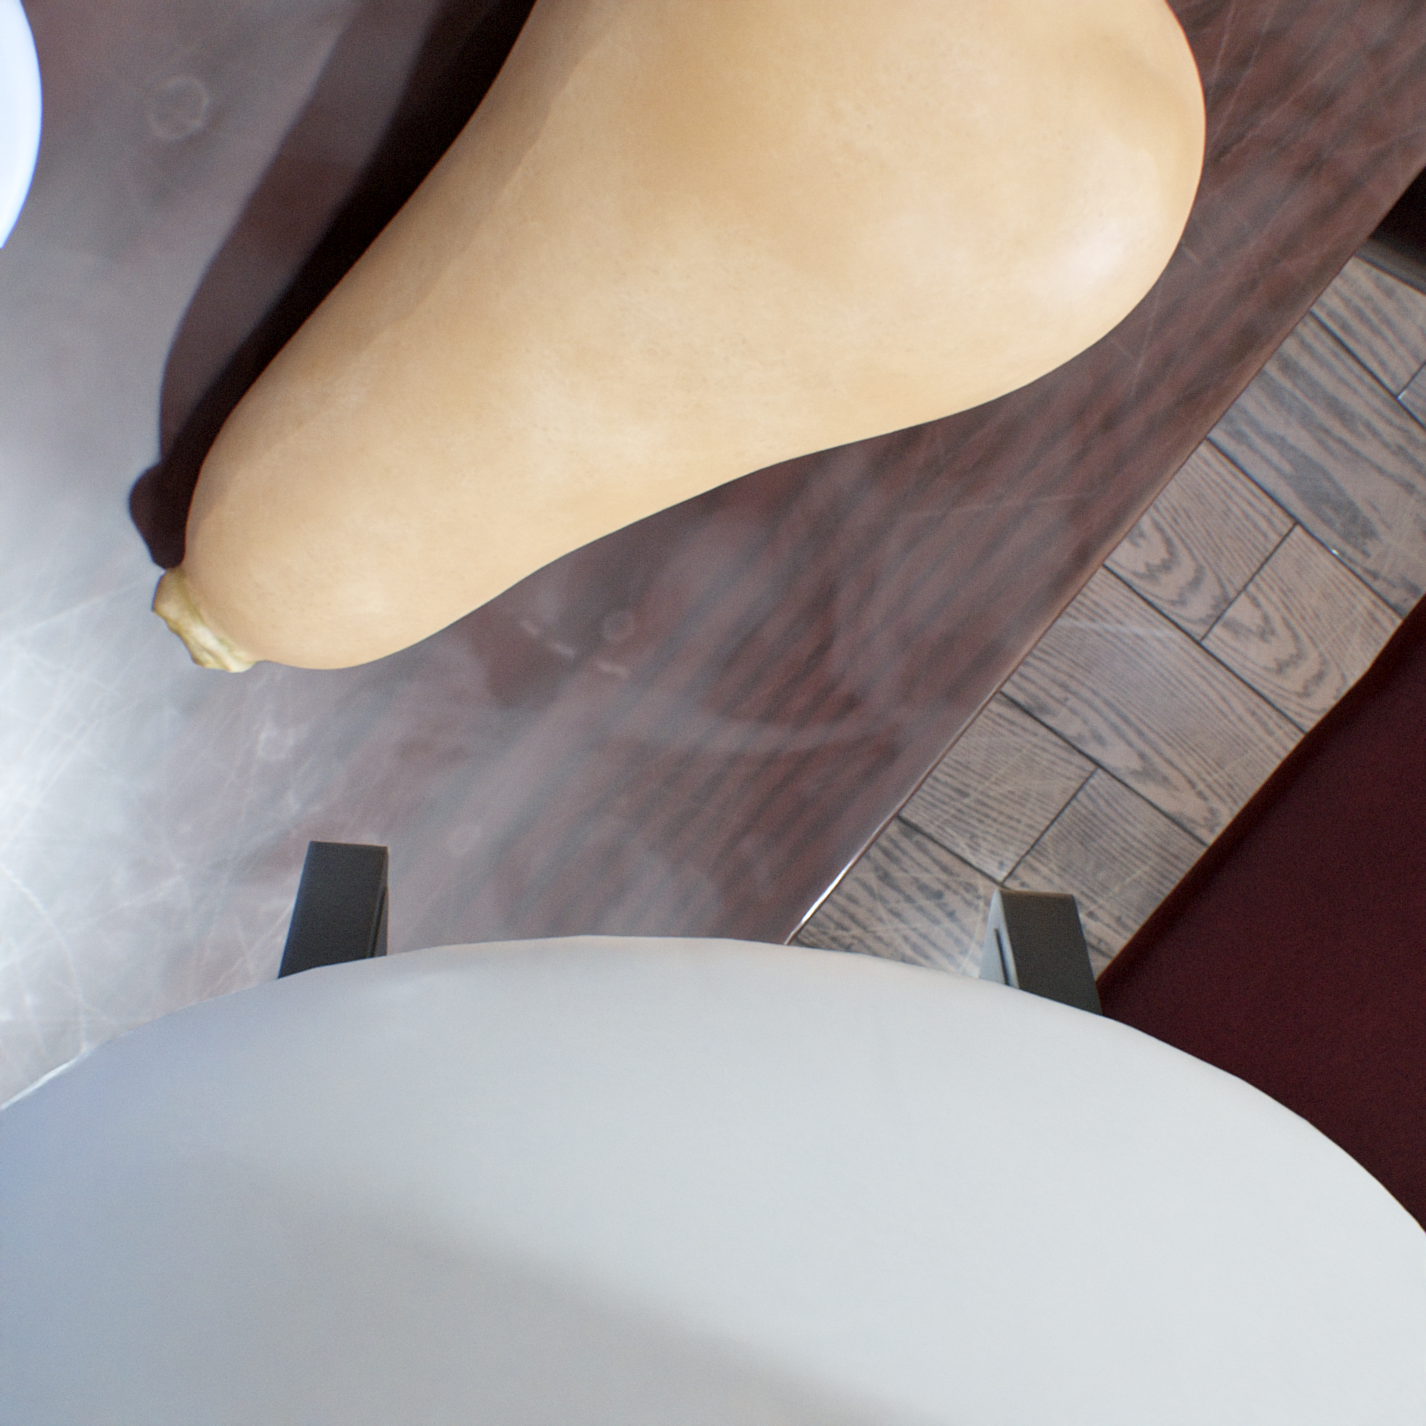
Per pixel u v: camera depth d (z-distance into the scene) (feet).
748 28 0.699
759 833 1.065
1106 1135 0.298
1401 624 1.885
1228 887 1.841
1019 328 0.750
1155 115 0.737
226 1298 0.264
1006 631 1.066
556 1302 0.257
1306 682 4.046
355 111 0.853
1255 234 1.022
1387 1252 0.312
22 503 0.872
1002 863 3.967
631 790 1.029
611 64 0.727
